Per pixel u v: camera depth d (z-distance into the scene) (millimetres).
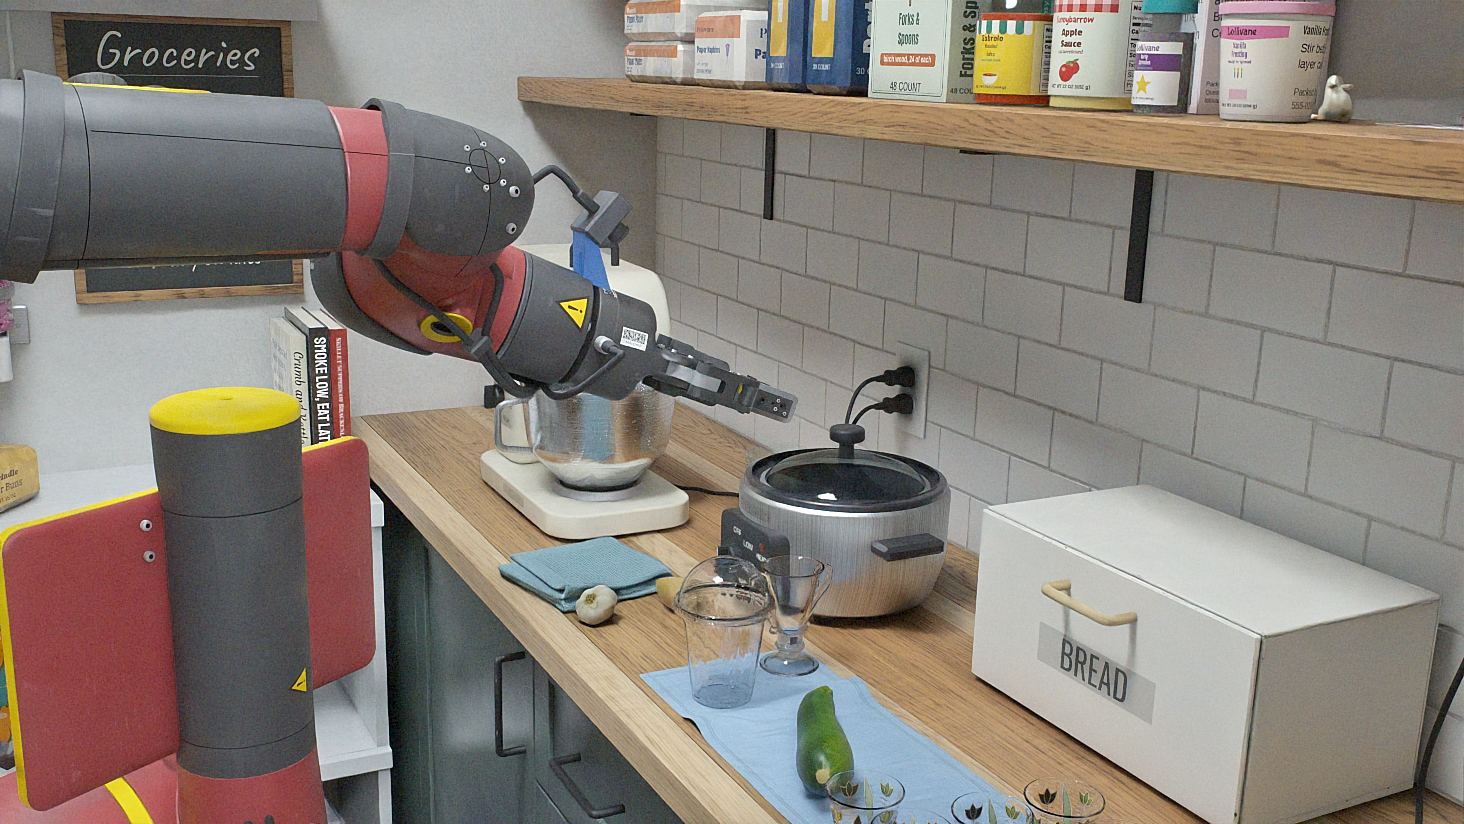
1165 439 1564
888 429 2057
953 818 1229
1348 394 1345
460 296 901
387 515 2374
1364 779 1261
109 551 787
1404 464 1297
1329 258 1350
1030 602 1410
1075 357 1683
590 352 977
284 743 846
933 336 1936
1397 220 1281
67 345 2288
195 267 2340
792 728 1387
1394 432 1304
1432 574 1282
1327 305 1357
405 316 911
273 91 2334
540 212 2603
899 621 1665
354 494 940
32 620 755
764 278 2348
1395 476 1307
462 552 1859
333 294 909
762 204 2332
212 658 817
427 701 2244
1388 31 1282
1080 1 1282
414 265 851
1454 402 1247
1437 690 1288
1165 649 1248
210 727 827
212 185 714
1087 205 1641
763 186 2323
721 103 1838
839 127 1590
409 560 2266
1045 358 1732
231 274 2368
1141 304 1578
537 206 2598
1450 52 1230
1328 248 1350
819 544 1599
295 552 833
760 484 1655
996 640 1465
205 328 2380
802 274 2236
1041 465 1757
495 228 829
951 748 1358
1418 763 1313
